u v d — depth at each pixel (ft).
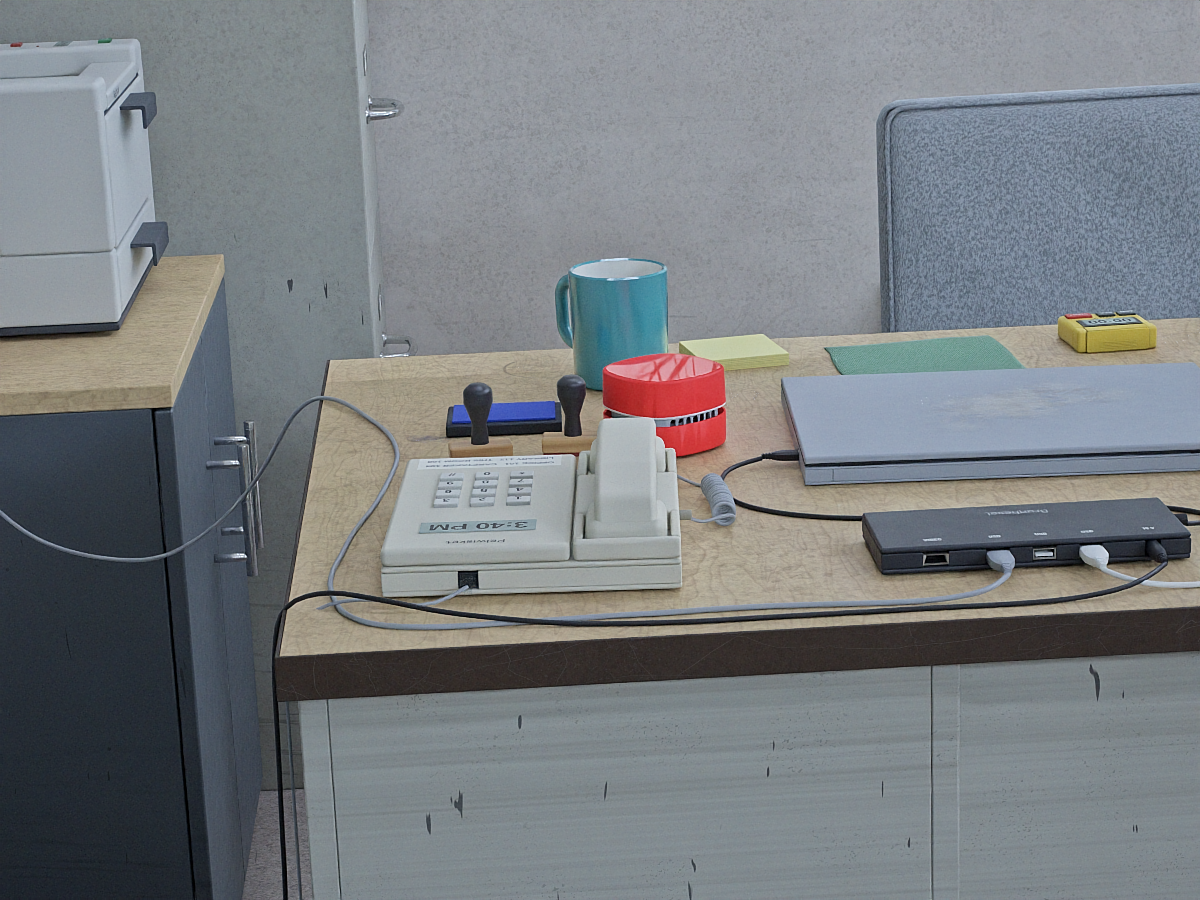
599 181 11.696
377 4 11.423
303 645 5.173
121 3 9.743
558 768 5.320
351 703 5.255
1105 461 6.086
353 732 5.272
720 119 11.654
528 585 5.402
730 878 5.410
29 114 8.224
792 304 11.904
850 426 6.319
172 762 8.124
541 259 11.775
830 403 6.533
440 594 5.410
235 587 9.522
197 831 8.196
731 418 6.703
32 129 8.237
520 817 5.344
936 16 11.589
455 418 6.649
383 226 11.690
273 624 10.439
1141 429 6.202
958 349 7.313
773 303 11.897
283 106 9.884
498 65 11.528
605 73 11.567
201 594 8.370
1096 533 5.475
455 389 7.093
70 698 8.047
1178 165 8.528
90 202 8.311
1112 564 5.476
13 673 8.013
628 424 5.839
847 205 11.795
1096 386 6.600
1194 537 5.630
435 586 5.404
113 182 8.435
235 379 10.158
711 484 5.957
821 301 11.909
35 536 7.649
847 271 11.878
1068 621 5.197
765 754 5.340
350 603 5.408
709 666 5.176
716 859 5.397
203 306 8.861
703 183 11.727
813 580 5.445
